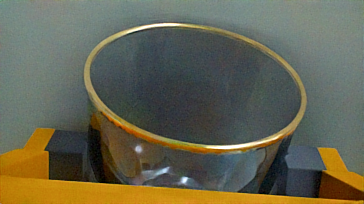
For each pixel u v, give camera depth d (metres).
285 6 0.172
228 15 0.174
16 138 0.189
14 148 0.190
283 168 0.159
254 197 0.117
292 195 0.155
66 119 0.186
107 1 0.175
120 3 0.175
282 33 0.174
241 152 0.130
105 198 0.112
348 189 0.144
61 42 0.179
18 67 0.182
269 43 0.175
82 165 0.153
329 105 0.179
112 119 0.132
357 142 0.181
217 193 0.118
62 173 0.154
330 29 0.173
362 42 0.173
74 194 0.113
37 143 0.156
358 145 0.181
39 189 0.114
